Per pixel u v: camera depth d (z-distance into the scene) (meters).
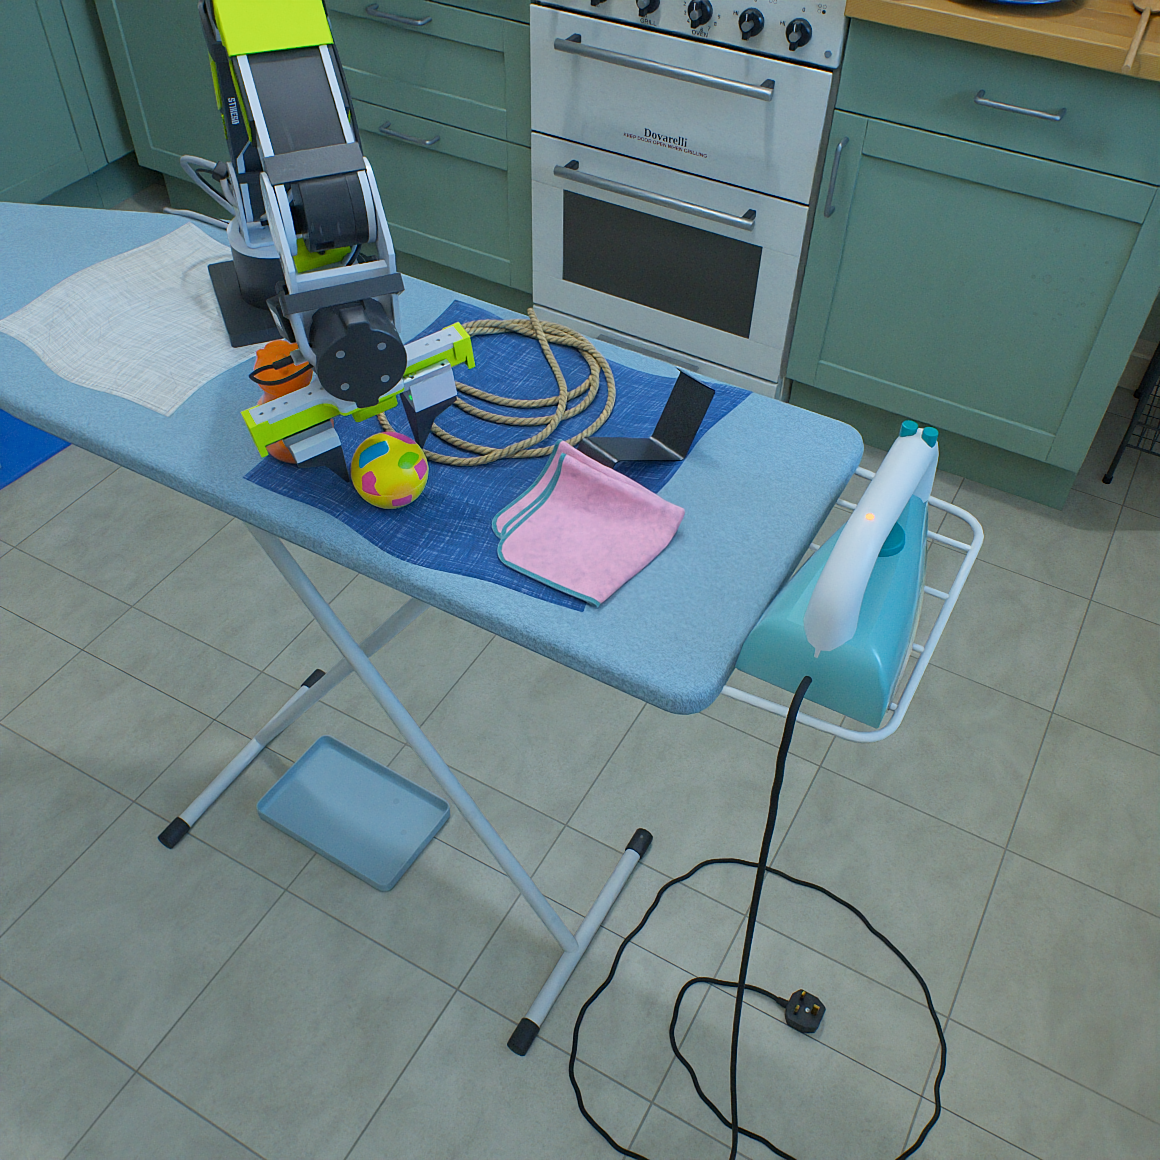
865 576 0.779
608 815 1.783
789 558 0.942
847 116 1.937
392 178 2.547
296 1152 1.433
